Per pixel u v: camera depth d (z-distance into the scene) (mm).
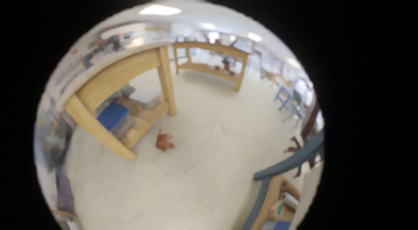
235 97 1190
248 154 743
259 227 230
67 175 708
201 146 830
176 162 777
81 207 486
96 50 332
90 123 315
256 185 586
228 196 594
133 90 955
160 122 1008
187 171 733
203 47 889
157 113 800
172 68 2066
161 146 833
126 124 697
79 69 569
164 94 792
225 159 749
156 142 871
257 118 959
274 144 746
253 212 348
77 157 886
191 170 734
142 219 543
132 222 521
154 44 305
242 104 1102
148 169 763
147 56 377
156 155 822
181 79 1558
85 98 236
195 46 931
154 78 1736
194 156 790
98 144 954
